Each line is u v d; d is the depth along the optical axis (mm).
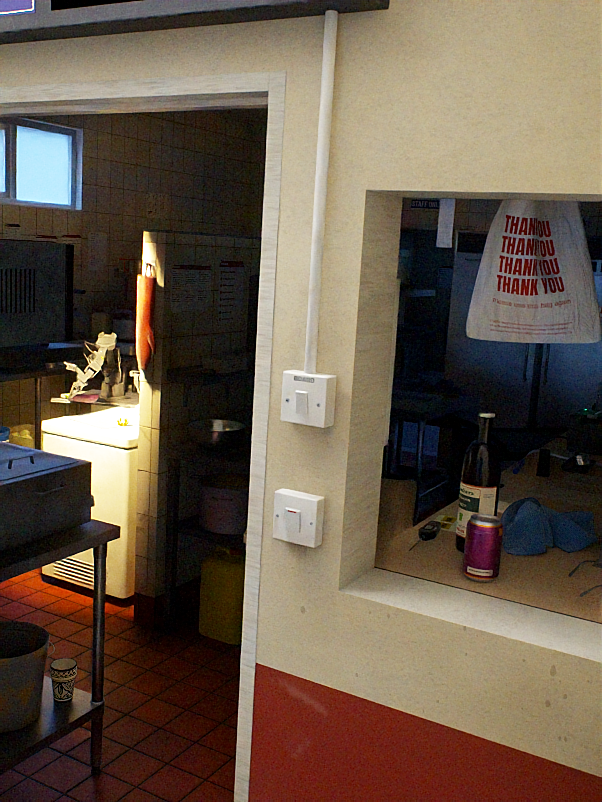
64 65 1686
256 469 1573
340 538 1505
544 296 1725
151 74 1586
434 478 5900
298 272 1483
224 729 3240
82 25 1561
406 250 5956
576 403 6393
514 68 1264
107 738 3141
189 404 4042
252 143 8477
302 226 1469
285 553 1566
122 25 1542
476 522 1589
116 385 4934
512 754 1394
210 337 4114
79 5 1553
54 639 3884
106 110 1714
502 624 1422
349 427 1471
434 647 1440
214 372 3854
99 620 2818
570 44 1222
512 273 1725
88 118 6581
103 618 2826
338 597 1522
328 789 1581
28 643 2854
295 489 1539
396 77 1355
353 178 1412
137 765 2987
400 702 1485
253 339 4385
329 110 1395
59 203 6567
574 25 1217
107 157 6809
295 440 1527
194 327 3995
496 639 1384
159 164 7351
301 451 1523
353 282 1434
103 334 4735
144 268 3806
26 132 6208
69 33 1626
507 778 1404
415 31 1331
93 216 6765
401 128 1361
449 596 1527
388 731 1504
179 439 4012
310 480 1521
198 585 4310
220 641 3959
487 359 6688
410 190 1366
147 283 3728
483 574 1590
